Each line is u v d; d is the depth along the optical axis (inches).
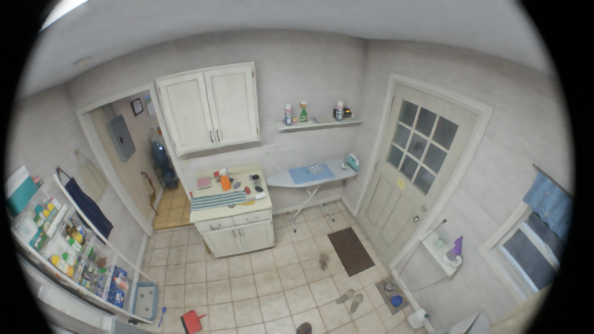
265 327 56.12
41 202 21.97
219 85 48.25
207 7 21.57
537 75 11.55
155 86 50.14
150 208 98.73
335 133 86.44
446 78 36.38
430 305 47.70
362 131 84.16
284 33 53.95
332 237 93.35
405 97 54.16
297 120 71.93
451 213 42.59
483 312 24.77
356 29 44.07
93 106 42.25
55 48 8.64
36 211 17.90
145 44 35.77
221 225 65.07
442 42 30.70
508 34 8.93
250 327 55.71
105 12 9.60
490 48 17.61
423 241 46.63
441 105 40.96
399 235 68.62
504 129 23.51
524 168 19.43
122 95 46.05
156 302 56.72
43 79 14.35
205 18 28.08
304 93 70.22
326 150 90.94
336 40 59.81
